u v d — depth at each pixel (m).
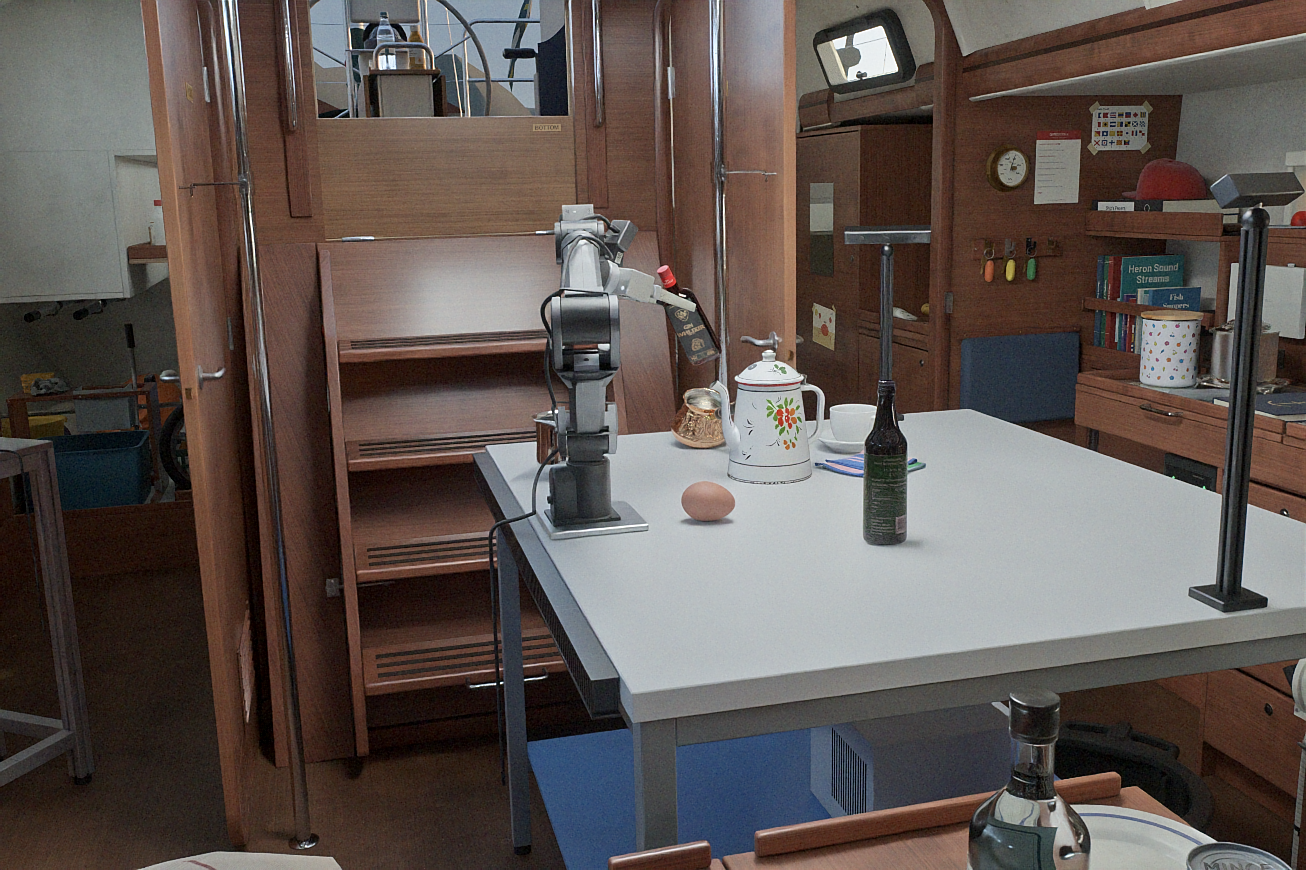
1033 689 0.834
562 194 3.253
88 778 2.829
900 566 1.549
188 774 2.861
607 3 3.157
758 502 1.876
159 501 4.530
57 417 5.027
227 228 3.009
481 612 3.043
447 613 3.023
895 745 1.954
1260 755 2.536
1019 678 1.305
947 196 3.497
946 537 1.668
